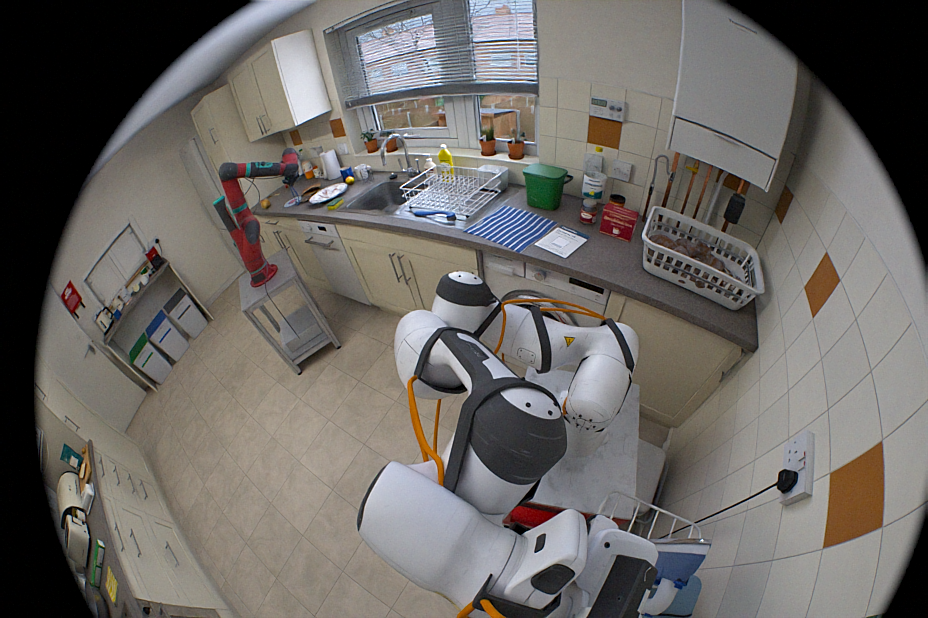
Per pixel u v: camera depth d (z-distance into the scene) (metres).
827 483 0.353
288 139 1.828
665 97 0.782
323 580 1.379
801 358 0.579
